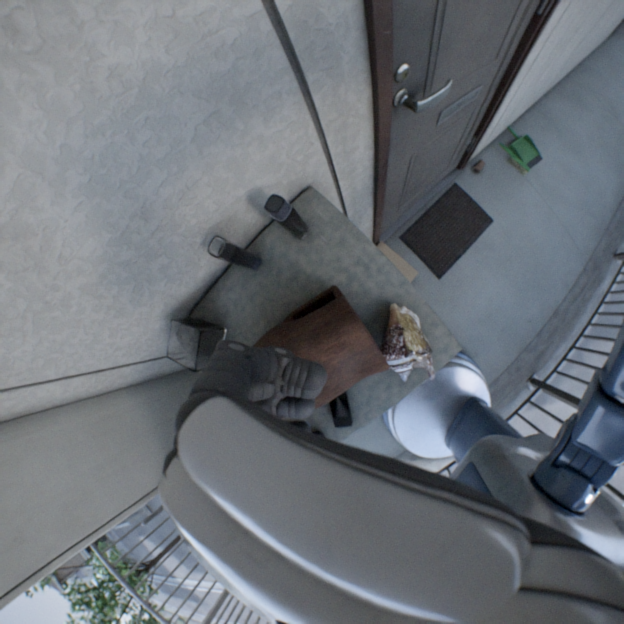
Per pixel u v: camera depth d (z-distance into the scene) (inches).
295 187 14.69
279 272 15.72
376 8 4.35
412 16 5.83
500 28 7.31
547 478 7.69
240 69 5.51
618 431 4.51
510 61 12.51
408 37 7.34
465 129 25.67
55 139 3.13
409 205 43.84
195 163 8.20
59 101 2.44
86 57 2.08
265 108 7.89
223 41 4.12
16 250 4.09
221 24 3.50
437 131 21.53
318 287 15.02
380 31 5.62
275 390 5.80
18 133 2.11
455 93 15.36
